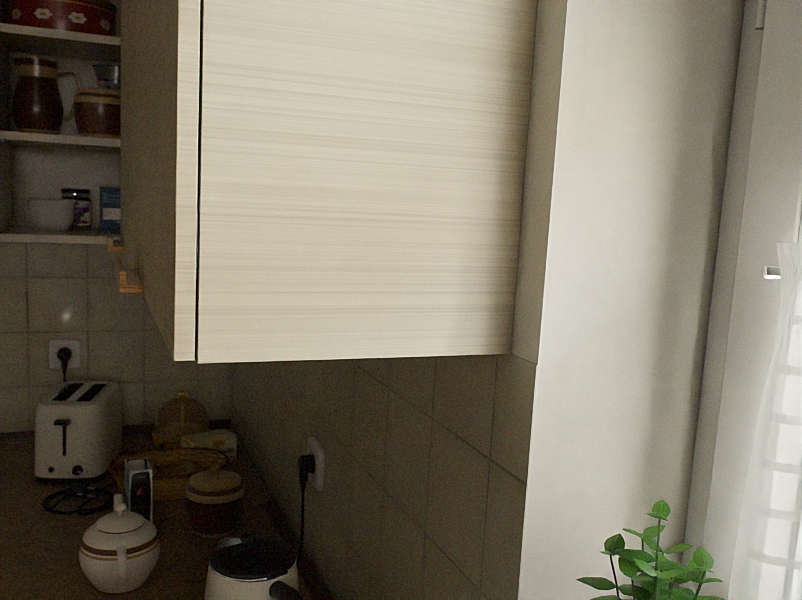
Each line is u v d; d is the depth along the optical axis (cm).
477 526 84.3
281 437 170.4
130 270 116.8
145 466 161.8
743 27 75.3
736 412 73.7
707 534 77.2
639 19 71.4
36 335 208.5
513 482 77.1
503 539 79.0
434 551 94.9
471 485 85.6
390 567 108.8
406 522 103.3
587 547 78.8
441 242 72.9
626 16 70.9
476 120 72.4
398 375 105.7
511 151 74.2
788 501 65.2
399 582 105.7
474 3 70.5
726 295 77.4
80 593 134.9
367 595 117.9
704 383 80.2
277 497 174.3
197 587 139.0
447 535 91.4
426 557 97.2
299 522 156.0
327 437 137.4
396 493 106.6
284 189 66.6
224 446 200.5
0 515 163.9
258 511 172.9
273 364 177.6
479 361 83.8
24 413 210.4
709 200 77.7
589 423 76.4
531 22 72.9
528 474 74.6
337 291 69.8
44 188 202.3
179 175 63.4
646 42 72.1
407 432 102.8
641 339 77.2
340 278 69.8
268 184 66.1
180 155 63.2
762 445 66.1
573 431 75.9
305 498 151.6
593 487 77.9
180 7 61.5
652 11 71.8
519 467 76.1
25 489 178.1
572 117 70.4
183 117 62.8
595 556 79.3
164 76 72.2
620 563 66.3
